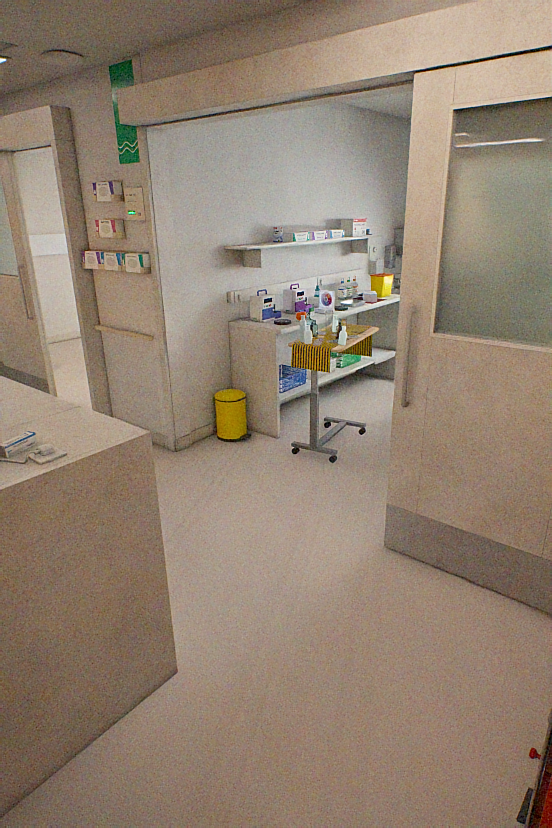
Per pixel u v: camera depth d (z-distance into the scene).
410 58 2.072
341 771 1.753
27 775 1.676
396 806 1.647
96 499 1.648
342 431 4.418
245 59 2.540
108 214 3.790
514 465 2.299
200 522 3.165
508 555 2.439
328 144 4.754
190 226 3.769
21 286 4.638
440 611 2.437
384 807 1.645
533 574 2.389
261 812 1.638
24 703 1.608
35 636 1.586
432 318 2.336
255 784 1.718
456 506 2.538
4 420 1.873
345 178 5.061
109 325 4.192
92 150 3.695
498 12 1.847
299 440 4.260
